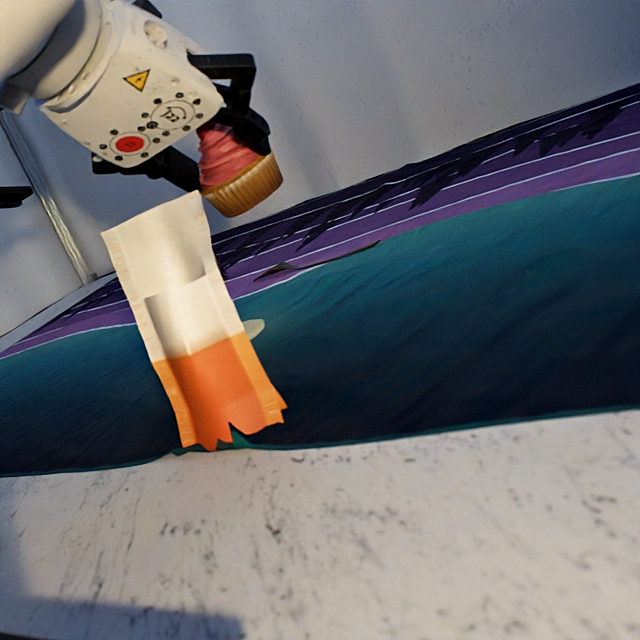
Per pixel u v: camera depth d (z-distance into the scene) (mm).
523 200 708
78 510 528
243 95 516
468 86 1174
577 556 274
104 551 451
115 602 391
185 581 379
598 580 259
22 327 1603
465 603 277
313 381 522
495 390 413
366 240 875
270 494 422
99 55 459
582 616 248
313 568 340
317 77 1307
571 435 344
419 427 414
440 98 1199
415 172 1160
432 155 1224
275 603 329
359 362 542
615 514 284
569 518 294
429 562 308
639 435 322
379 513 356
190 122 519
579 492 305
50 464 649
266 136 560
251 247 1210
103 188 1690
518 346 450
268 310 794
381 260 772
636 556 261
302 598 324
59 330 1281
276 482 432
